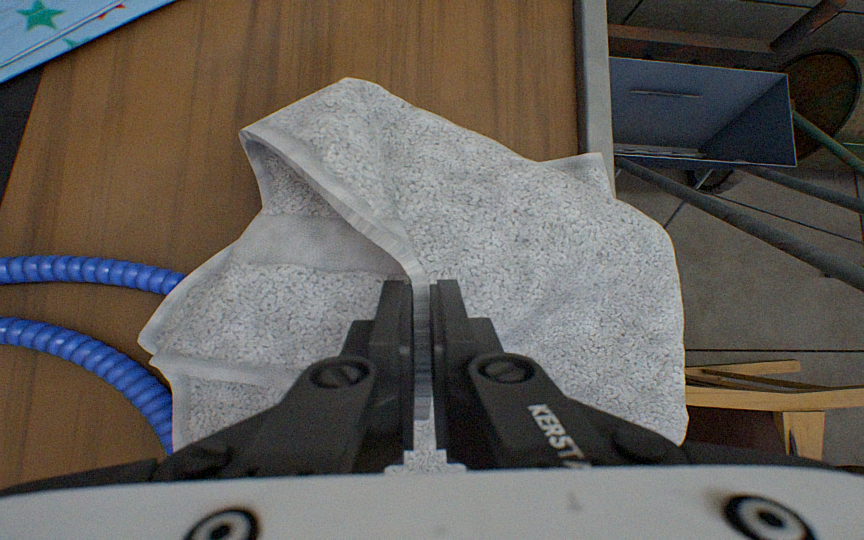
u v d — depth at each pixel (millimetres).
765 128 937
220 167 192
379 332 78
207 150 192
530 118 216
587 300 167
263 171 173
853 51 984
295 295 136
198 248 186
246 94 198
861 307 1227
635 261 158
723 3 1025
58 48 185
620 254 154
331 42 208
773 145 919
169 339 145
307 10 208
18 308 173
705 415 831
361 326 97
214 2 203
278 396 143
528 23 224
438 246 137
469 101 213
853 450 1159
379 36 211
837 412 1169
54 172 182
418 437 176
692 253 1181
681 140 1074
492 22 221
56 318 174
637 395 170
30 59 182
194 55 198
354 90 143
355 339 91
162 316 167
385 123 161
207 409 151
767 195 1240
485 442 69
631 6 1040
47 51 184
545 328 176
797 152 1084
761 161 942
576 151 216
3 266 164
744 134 984
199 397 155
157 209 186
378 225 111
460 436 73
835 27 1104
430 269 136
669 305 168
